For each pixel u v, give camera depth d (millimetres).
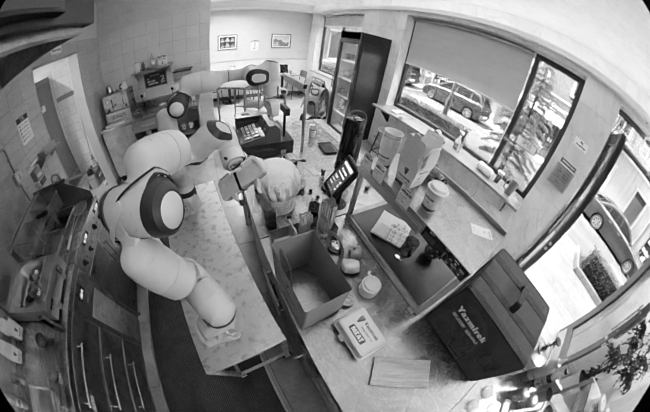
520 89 1475
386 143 784
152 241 325
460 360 572
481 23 1399
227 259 965
